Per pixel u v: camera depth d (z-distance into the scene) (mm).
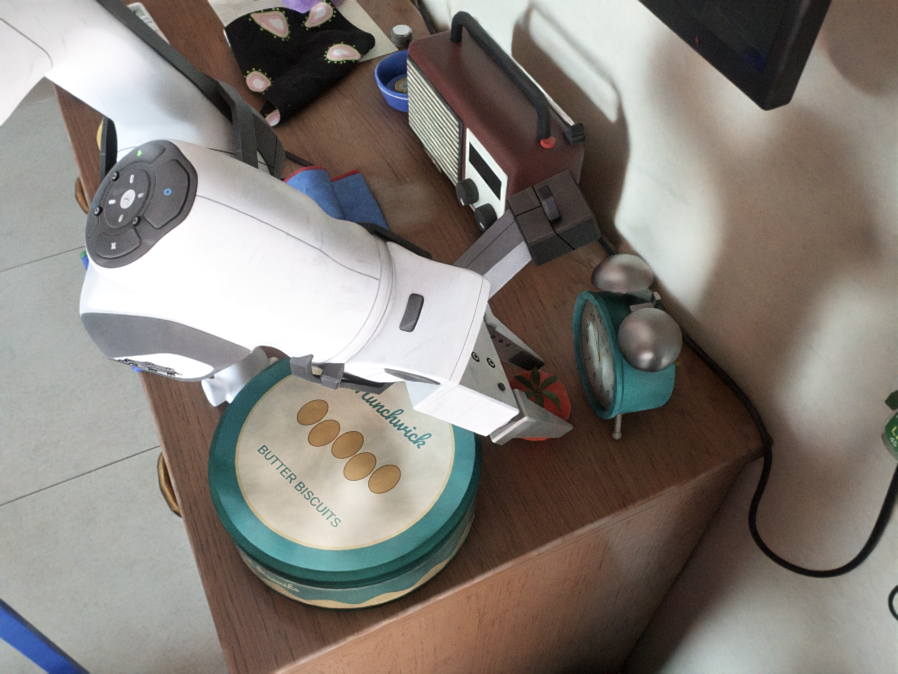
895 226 491
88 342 1711
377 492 550
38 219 1933
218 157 397
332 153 863
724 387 683
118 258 381
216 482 554
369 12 1030
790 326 610
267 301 408
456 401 510
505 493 622
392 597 559
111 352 464
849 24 472
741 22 440
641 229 754
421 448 571
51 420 1593
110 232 387
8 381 1649
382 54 973
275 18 947
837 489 625
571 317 728
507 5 843
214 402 659
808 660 745
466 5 933
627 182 749
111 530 1454
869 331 539
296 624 561
